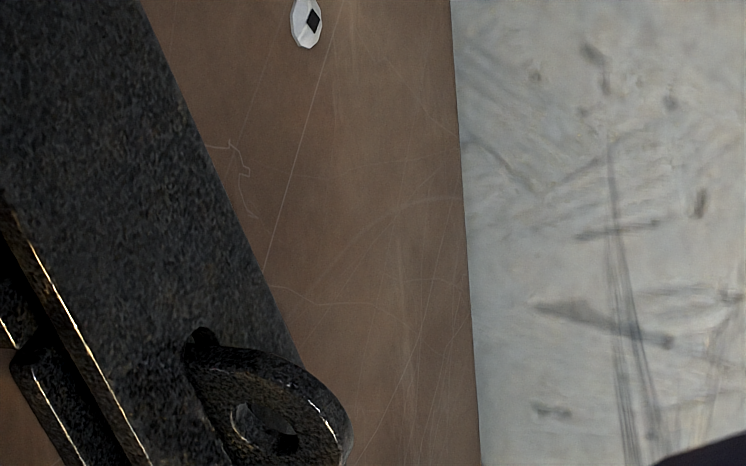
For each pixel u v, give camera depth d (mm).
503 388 289
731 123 256
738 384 266
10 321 176
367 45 248
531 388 286
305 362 237
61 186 167
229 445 196
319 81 237
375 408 255
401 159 259
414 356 266
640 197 267
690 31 256
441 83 270
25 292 178
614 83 265
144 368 180
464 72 278
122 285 176
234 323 195
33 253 164
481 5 274
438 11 268
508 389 288
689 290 266
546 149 274
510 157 277
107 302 174
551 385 284
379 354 255
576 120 270
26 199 162
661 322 270
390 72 255
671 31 258
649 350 272
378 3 251
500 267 283
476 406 287
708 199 261
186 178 185
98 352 173
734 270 262
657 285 269
